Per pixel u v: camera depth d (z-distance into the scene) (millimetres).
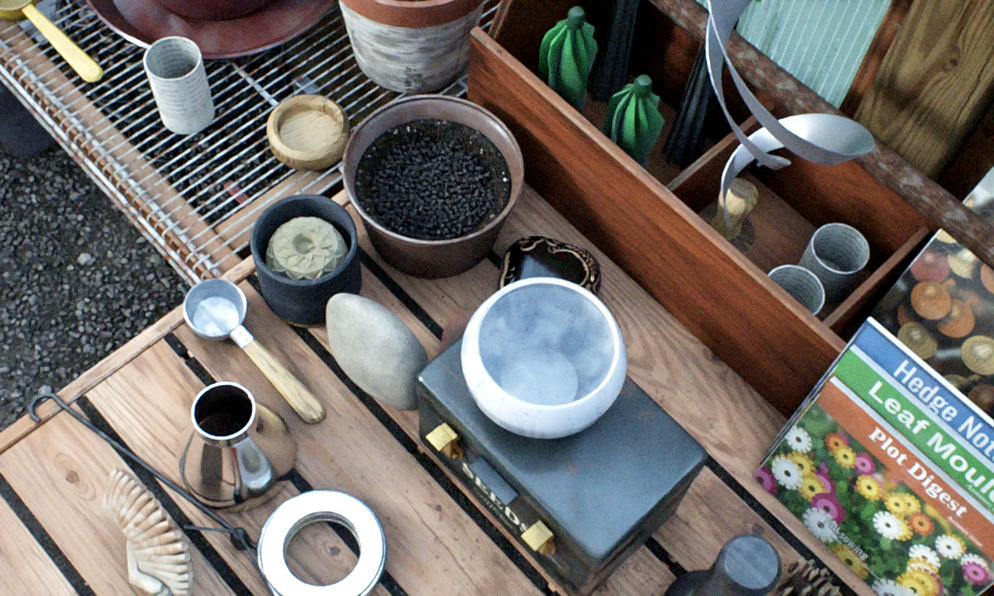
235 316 1102
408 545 1010
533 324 945
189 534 1004
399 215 1111
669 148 1195
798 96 944
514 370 940
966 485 908
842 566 1024
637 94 1027
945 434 900
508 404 855
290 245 1057
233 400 1045
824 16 1129
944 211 897
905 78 1004
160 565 943
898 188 914
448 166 1133
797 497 1029
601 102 1239
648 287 1134
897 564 982
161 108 1182
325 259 1054
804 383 1026
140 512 933
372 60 1210
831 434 972
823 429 976
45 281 2022
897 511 957
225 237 1165
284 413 1062
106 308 2000
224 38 1262
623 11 1119
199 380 1072
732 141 1090
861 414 941
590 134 1047
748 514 1042
